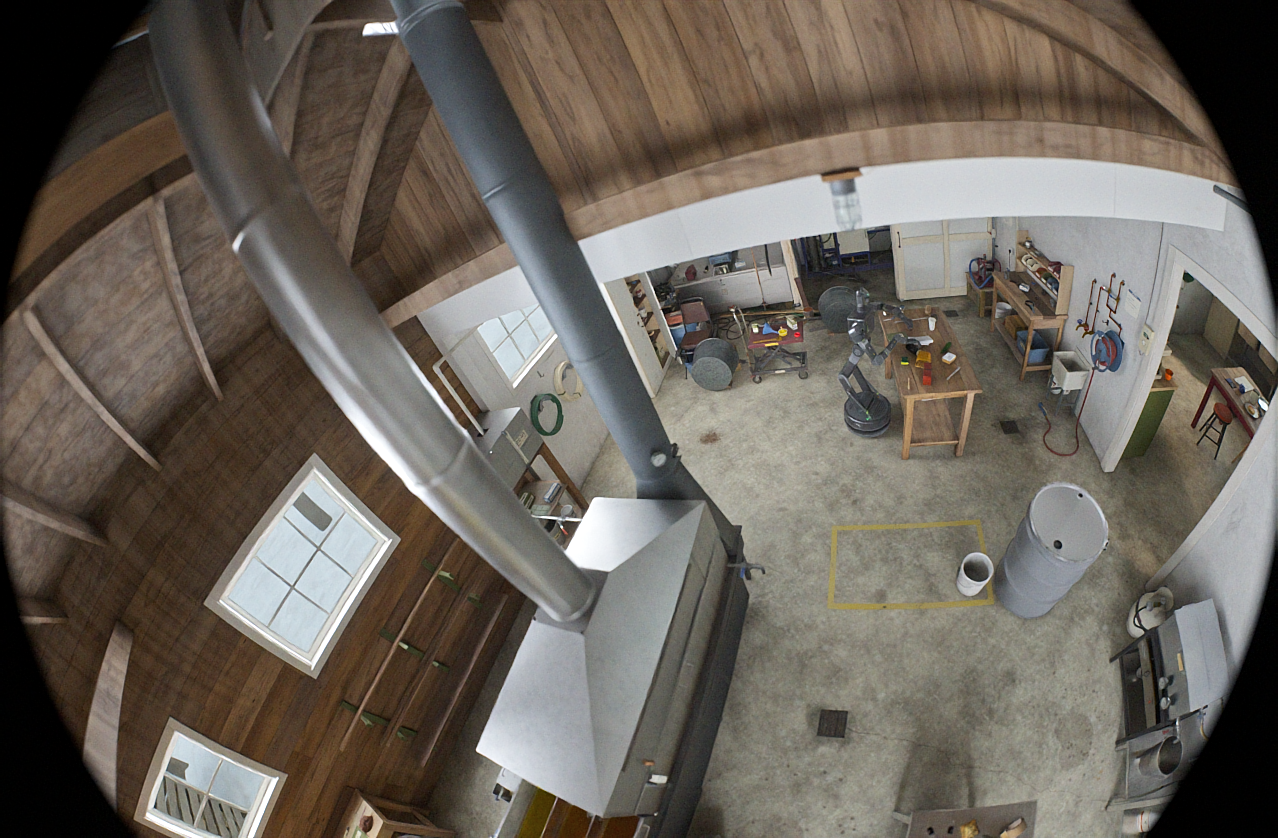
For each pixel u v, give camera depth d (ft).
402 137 5.903
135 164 1.348
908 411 10.020
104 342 2.018
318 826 4.710
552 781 4.218
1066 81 2.112
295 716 5.550
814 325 18.821
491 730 4.987
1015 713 4.790
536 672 5.138
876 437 12.356
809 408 14.732
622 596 5.658
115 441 2.824
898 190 4.643
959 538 8.548
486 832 6.878
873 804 5.054
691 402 17.965
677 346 20.724
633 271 7.274
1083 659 4.478
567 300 5.705
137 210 1.536
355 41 2.954
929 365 9.516
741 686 8.441
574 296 5.702
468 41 3.431
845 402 13.069
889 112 3.970
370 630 7.970
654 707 5.083
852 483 11.508
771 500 12.381
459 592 10.470
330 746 6.027
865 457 11.985
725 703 8.253
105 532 2.723
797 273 19.107
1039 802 2.986
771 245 22.025
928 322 11.292
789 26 3.598
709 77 4.535
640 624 5.539
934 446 10.992
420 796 7.654
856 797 5.343
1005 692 5.268
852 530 10.362
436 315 9.773
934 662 6.733
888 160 3.399
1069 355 8.456
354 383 2.887
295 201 2.167
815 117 4.470
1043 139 2.259
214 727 3.704
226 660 4.553
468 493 3.839
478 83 3.765
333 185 5.236
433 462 3.522
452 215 7.578
